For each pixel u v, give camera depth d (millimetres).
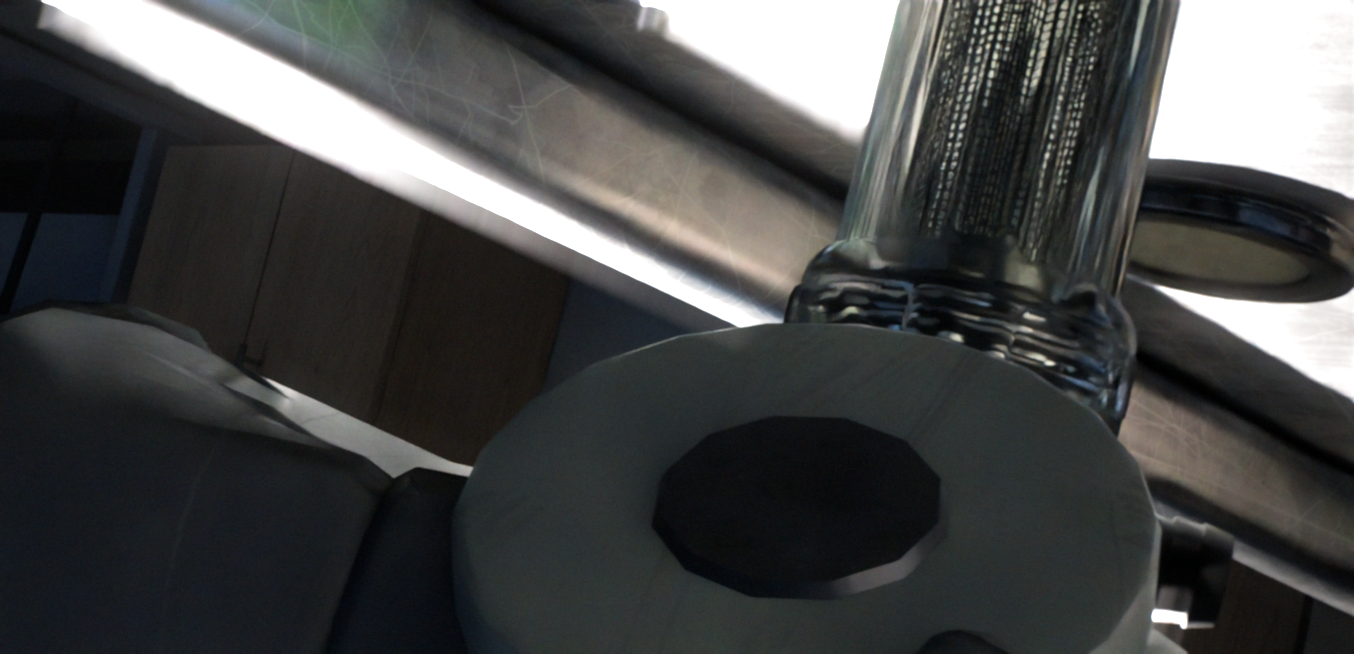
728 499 90
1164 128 479
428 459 101
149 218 4838
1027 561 88
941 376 95
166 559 94
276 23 466
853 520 89
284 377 4499
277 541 94
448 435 4455
